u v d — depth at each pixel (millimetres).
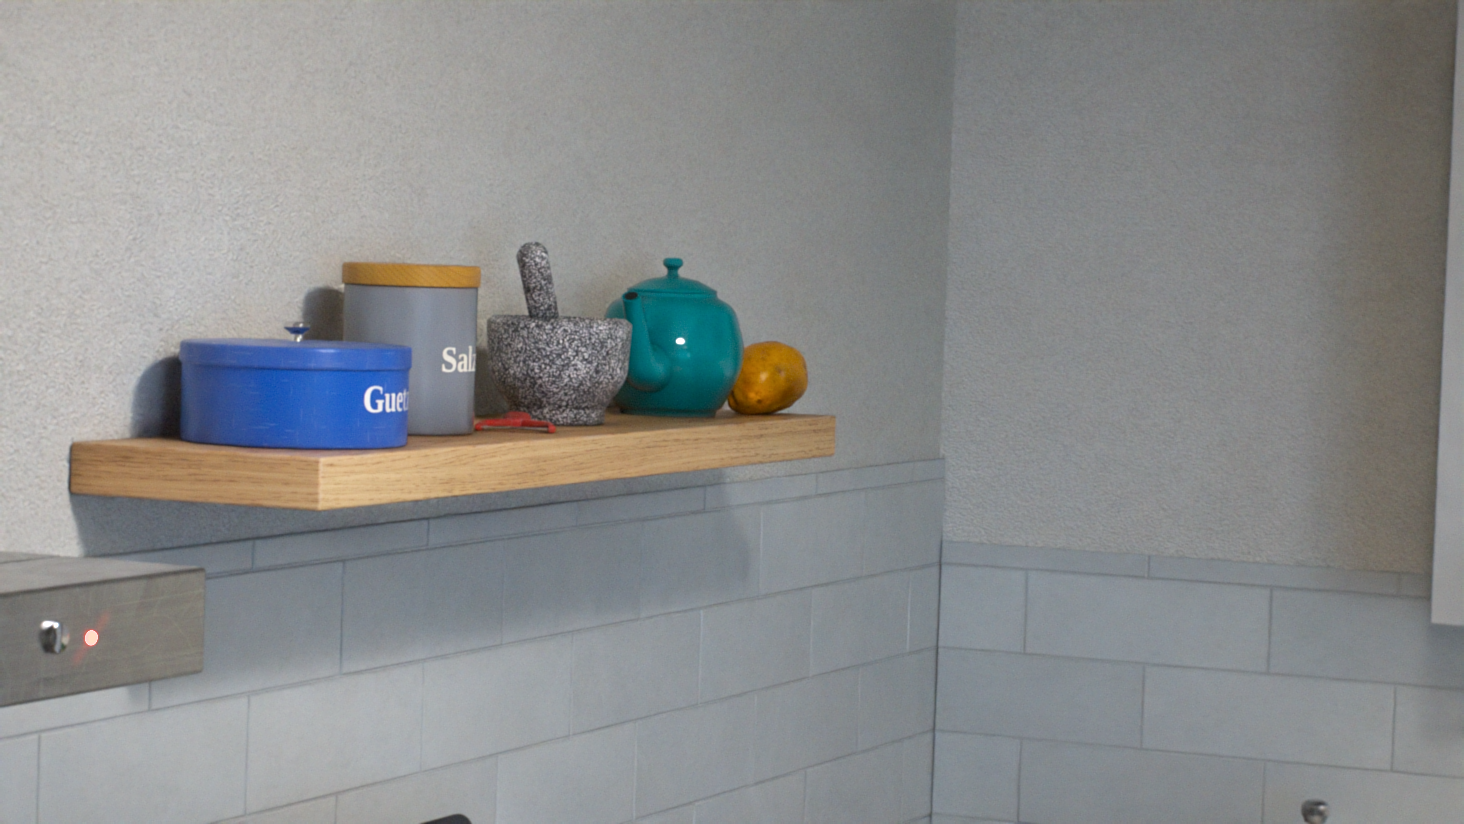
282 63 3129
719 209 3954
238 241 3080
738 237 4003
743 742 4065
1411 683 4358
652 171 3799
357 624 3277
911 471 4485
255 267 3106
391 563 3328
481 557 3484
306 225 3178
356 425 2881
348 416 2877
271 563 3139
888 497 4420
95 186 2885
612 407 3699
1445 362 3980
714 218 3944
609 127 3703
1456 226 3971
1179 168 4460
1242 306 4434
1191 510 4466
